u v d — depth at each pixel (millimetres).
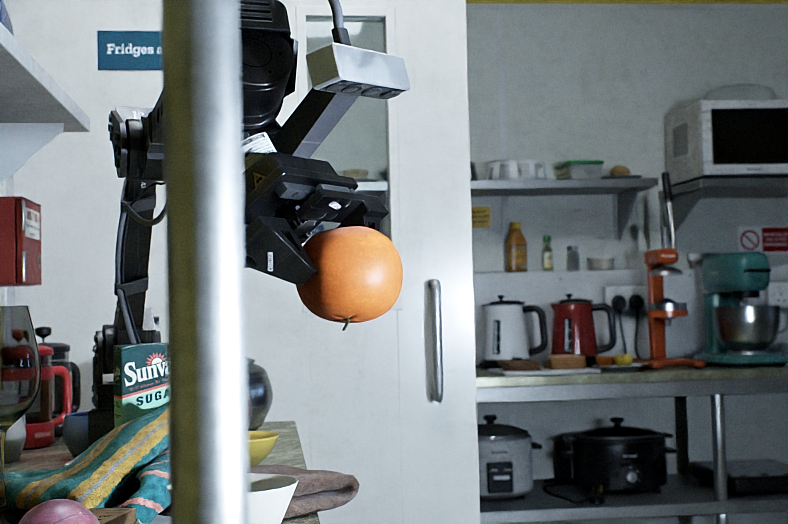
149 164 1205
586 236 3972
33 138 1857
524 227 3948
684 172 3801
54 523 855
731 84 4056
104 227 2224
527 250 3946
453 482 2280
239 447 353
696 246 4015
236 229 356
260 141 804
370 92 783
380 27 3921
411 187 2296
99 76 2236
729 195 3925
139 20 2249
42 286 2206
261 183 764
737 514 3989
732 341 3504
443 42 2317
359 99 3902
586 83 3996
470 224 2307
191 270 350
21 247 1913
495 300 3822
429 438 2278
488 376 3312
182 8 353
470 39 3955
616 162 3996
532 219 3953
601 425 3948
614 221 3980
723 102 3650
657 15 4036
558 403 3934
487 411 3905
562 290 3849
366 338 2273
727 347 3560
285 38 791
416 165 2299
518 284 3833
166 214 358
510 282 3830
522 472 3500
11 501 1177
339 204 811
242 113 784
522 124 3963
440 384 2231
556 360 3403
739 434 4003
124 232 1384
